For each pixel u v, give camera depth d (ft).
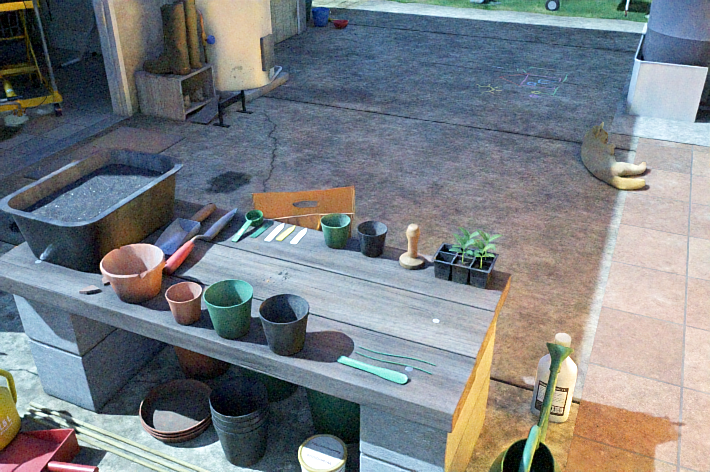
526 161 10.679
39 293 5.195
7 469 5.498
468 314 4.821
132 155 6.154
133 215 5.511
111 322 4.980
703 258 8.184
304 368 4.344
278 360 4.413
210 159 10.837
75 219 5.336
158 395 6.078
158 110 12.440
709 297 7.489
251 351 4.490
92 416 6.004
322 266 5.378
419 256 5.384
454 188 9.872
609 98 13.233
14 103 11.515
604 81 14.159
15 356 6.714
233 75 13.145
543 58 15.674
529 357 6.644
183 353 6.208
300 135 11.691
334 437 5.332
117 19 11.787
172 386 6.146
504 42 16.932
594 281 7.774
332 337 4.609
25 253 5.582
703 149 11.040
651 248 8.391
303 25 17.896
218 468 5.496
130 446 5.703
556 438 5.744
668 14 11.740
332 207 6.832
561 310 7.301
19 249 5.637
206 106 12.569
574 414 5.982
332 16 19.589
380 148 11.172
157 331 4.800
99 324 5.827
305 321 4.372
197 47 12.306
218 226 5.897
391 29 18.179
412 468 4.617
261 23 12.992
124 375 6.282
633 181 9.722
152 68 12.197
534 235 8.686
